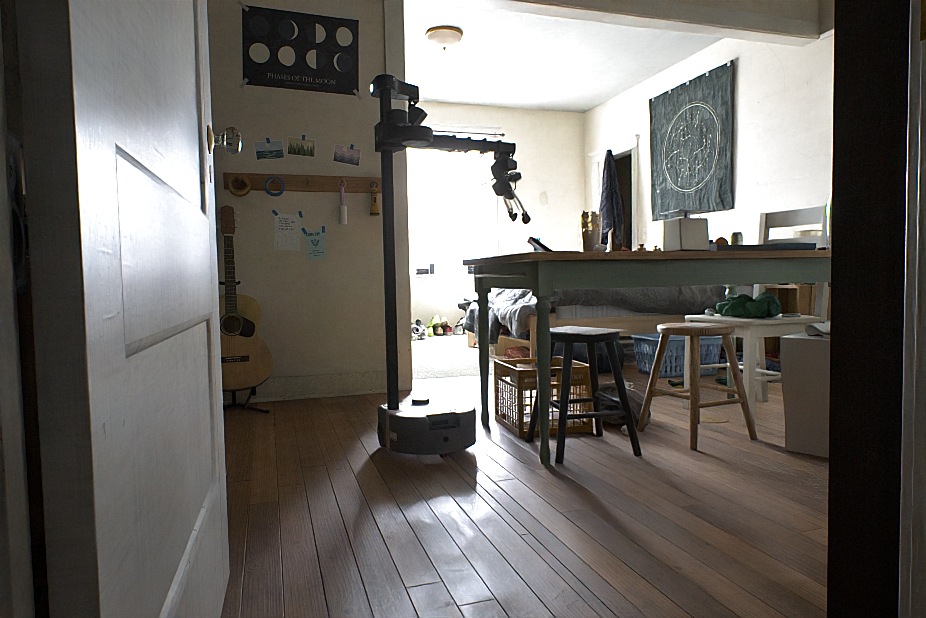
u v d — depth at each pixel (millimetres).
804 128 4585
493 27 5016
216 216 3267
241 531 1613
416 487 1926
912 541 732
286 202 3373
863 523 1075
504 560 1419
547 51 5574
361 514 1714
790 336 2188
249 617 1198
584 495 1828
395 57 3501
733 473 2003
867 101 1041
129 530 564
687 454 2224
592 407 2568
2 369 388
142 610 644
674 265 2258
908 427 737
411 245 7207
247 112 3291
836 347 1114
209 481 1168
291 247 3391
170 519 801
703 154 5611
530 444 2396
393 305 2301
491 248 7387
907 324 734
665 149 6138
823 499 1759
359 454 2303
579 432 2558
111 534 509
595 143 7469
